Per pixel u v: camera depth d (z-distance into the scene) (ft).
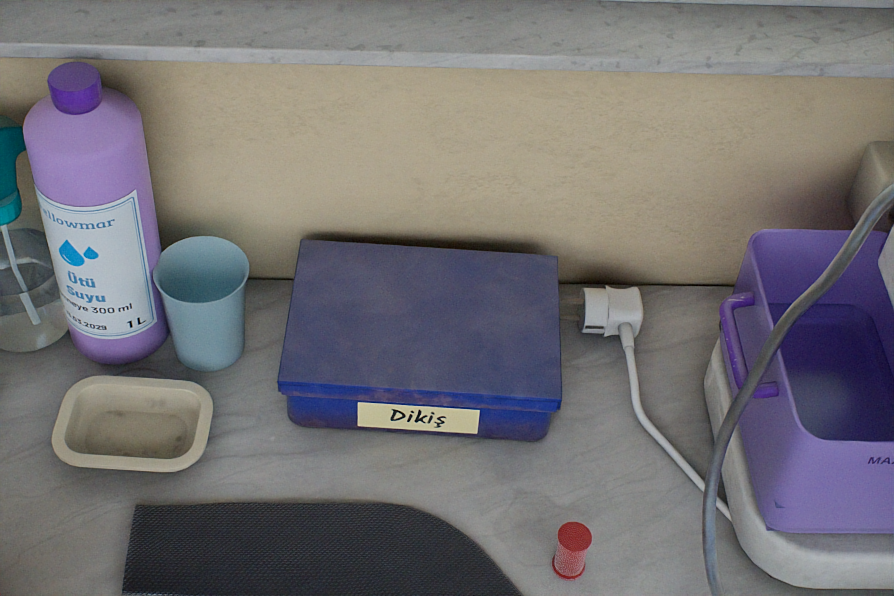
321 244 3.382
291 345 3.140
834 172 3.351
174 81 3.083
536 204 3.403
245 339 3.407
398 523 3.007
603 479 3.156
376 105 3.152
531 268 3.360
